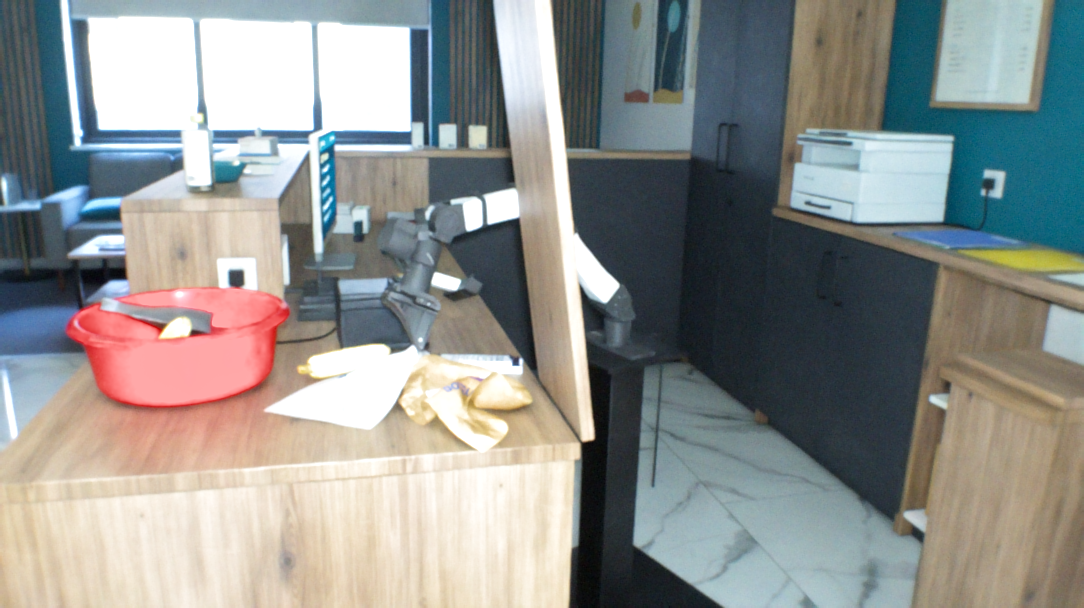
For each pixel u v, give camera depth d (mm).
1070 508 1599
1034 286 1861
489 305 3702
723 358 3498
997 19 2475
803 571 2216
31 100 5451
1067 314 2266
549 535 1309
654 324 3933
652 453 2956
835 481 2761
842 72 2967
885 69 3008
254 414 1354
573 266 1201
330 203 2553
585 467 1928
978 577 1744
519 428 1329
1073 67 2229
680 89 4917
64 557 1124
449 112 6184
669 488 2689
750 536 2396
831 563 2257
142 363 1317
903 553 2312
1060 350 2294
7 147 5490
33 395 3330
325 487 1194
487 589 1307
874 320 2468
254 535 1186
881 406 2448
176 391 1347
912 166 2614
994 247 2274
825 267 2718
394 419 1351
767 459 2925
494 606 1318
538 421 1360
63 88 5489
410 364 1482
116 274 5580
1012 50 2424
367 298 1668
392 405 1412
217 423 1312
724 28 3365
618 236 3771
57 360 3776
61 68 5454
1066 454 1557
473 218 1528
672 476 2776
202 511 1157
